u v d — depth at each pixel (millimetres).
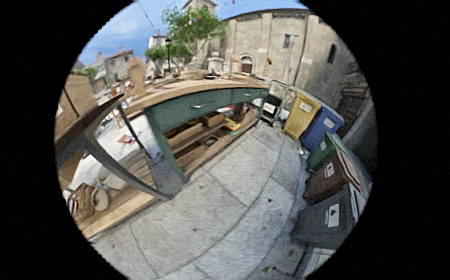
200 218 536
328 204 185
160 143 360
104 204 184
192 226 475
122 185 378
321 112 686
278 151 1114
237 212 582
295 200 569
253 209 589
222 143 923
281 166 921
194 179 805
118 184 341
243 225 488
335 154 326
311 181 568
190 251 301
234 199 673
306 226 239
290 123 1252
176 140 542
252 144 1202
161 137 349
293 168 882
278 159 1006
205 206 620
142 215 435
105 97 169
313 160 735
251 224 486
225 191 732
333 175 272
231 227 482
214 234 436
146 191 342
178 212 549
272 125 1665
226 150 1104
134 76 158
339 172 214
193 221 509
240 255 280
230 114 1311
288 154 1070
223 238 409
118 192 343
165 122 311
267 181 790
